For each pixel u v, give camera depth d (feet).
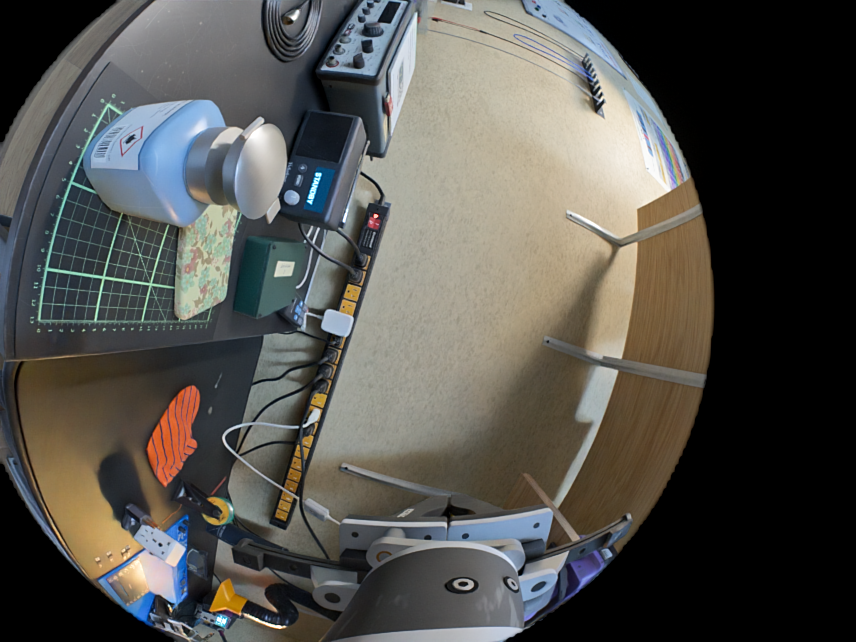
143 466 1.059
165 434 1.167
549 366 1.909
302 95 1.112
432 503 0.465
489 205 2.033
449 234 2.076
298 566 0.306
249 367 2.029
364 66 1.013
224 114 0.739
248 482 2.242
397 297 2.119
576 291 1.891
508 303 1.987
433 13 2.151
